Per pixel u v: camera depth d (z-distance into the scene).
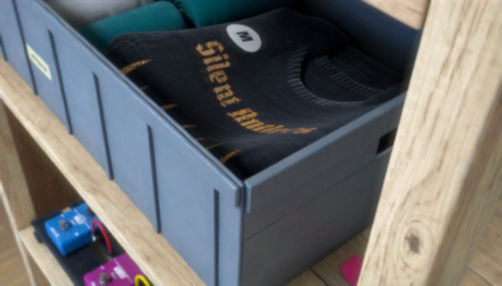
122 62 0.641
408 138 0.223
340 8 0.840
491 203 0.249
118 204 0.620
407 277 0.257
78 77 0.587
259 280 0.507
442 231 0.230
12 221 1.133
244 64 0.710
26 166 1.294
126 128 0.540
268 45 0.744
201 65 0.675
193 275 0.558
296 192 0.466
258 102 0.686
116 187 0.637
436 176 0.220
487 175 0.224
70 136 0.694
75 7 0.767
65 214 1.090
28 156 1.283
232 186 0.411
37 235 1.110
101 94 0.555
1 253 1.882
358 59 0.803
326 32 0.814
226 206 0.442
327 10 0.862
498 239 0.606
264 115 0.669
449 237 0.236
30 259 1.206
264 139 0.576
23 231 1.143
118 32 0.727
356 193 0.539
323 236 0.543
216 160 0.429
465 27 0.184
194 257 0.537
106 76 0.512
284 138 0.575
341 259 0.579
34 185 1.338
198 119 0.631
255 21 0.756
